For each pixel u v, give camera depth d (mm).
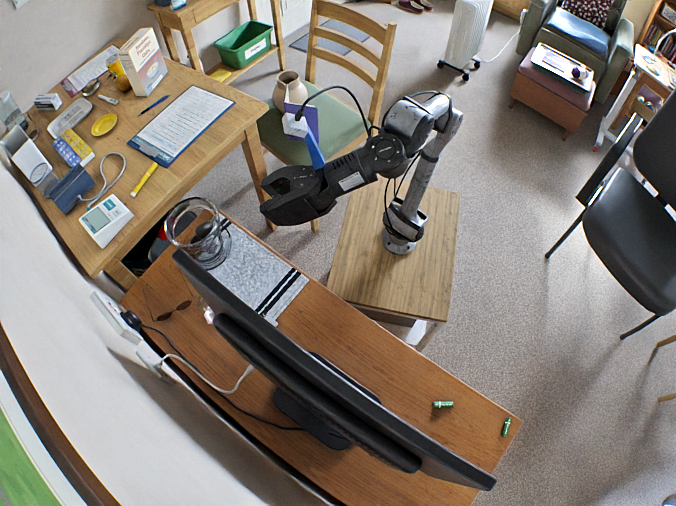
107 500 169
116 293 1289
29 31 1069
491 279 1682
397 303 1099
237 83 2335
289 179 688
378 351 951
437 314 1081
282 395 885
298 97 1431
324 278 1696
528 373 1470
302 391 595
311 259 1740
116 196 1017
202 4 1527
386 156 632
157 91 1238
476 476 444
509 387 1448
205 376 919
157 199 1007
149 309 977
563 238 1559
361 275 1140
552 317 1584
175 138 1109
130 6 1451
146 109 1180
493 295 1645
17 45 1057
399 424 486
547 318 1583
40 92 1308
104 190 1021
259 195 1574
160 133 1124
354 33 2594
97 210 939
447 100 738
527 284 1665
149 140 1112
